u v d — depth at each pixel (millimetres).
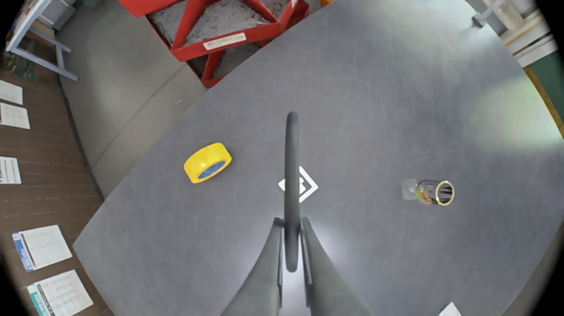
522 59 920
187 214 516
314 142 510
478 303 413
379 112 504
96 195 1237
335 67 525
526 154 446
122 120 1344
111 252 524
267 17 638
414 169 483
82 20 1571
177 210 519
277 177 508
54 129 1095
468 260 438
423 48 512
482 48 495
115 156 1320
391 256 465
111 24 1489
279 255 66
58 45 1302
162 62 1363
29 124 869
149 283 505
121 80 1387
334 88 519
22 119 819
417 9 526
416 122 494
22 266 464
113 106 1368
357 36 530
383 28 527
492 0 766
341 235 482
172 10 715
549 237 398
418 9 526
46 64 1062
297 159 90
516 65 476
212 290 491
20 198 618
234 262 495
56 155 1014
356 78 518
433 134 486
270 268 58
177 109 1308
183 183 525
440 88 496
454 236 452
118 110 1358
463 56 499
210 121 536
